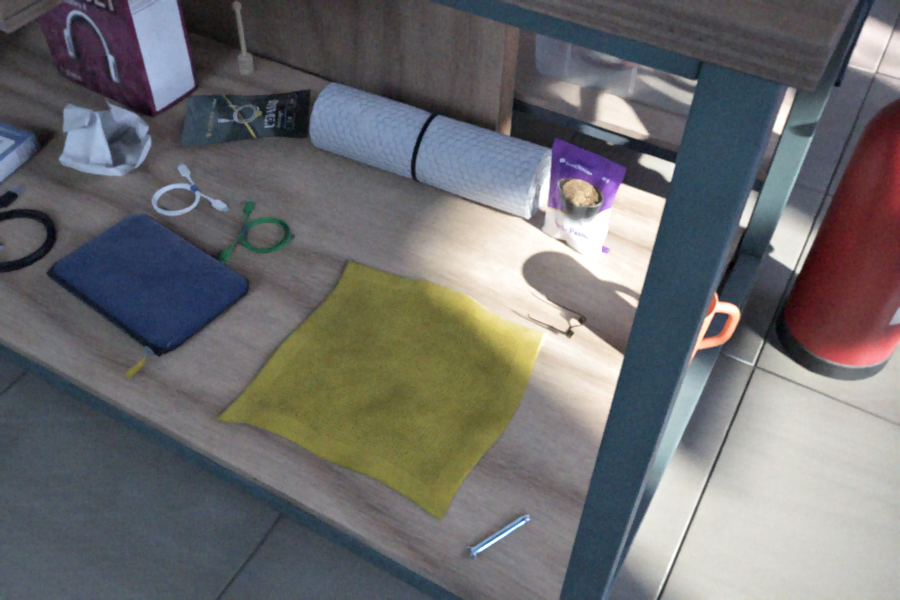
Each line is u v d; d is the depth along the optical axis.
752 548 0.969
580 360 0.928
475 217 1.080
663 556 0.961
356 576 0.939
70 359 0.918
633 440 0.489
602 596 0.625
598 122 1.217
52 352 0.924
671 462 1.043
